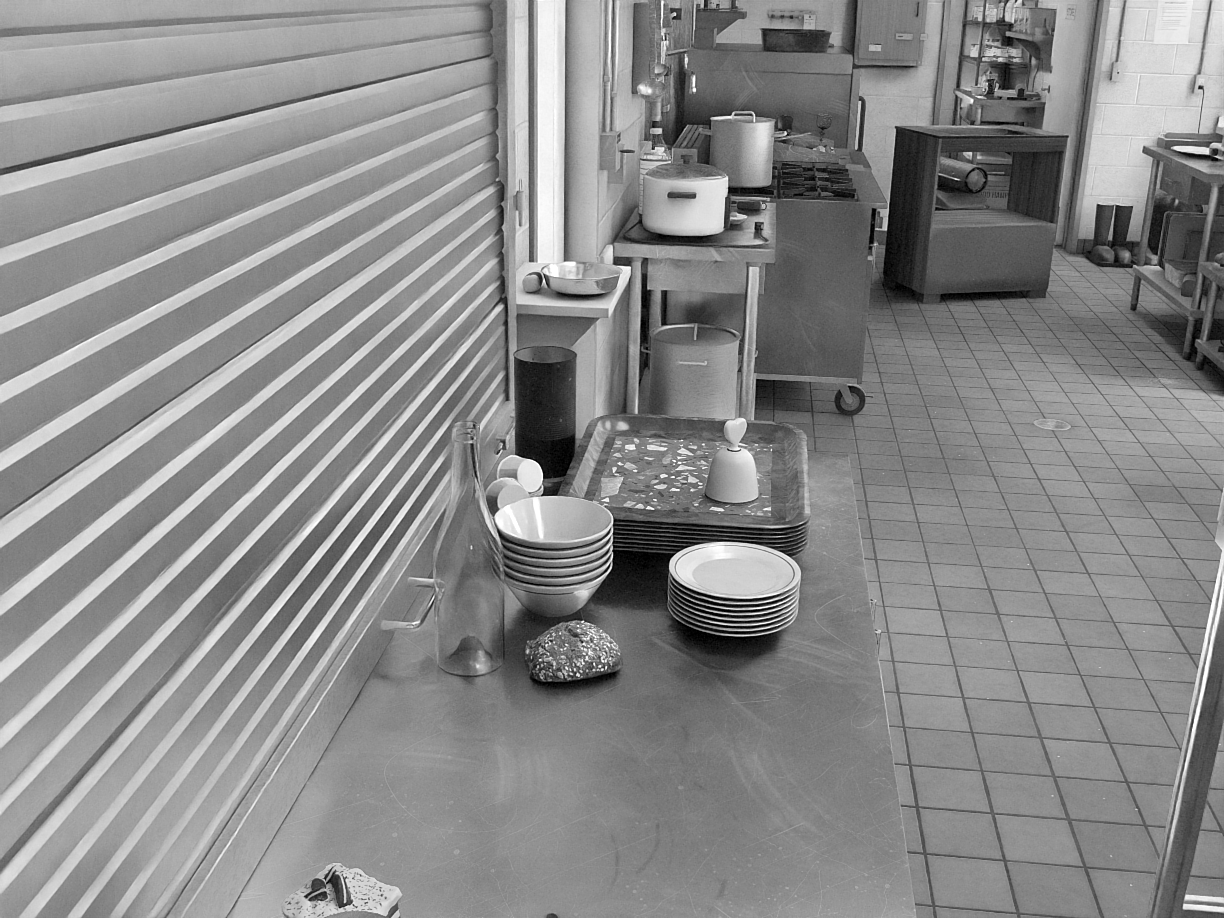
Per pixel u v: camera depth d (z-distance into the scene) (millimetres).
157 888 991
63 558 845
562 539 1685
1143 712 3161
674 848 1203
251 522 1161
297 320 1262
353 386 1434
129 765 934
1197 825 2091
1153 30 8219
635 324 4134
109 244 893
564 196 3636
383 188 1547
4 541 775
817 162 5851
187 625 1039
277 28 1192
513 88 2137
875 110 8604
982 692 3242
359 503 1466
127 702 943
